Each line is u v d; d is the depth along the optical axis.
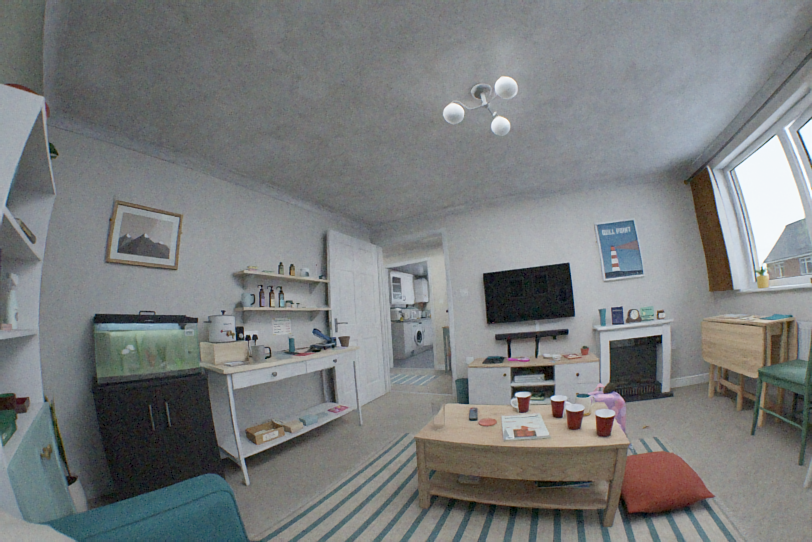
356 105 1.362
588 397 1.067
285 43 0.852
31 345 0.429
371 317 3.280
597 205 2.340
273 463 1.535
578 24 0.722
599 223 2.306
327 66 1.040
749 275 1.187
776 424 0.600
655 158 1.685
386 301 5.267
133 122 0.968
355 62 1.040
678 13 0.458
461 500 1.136
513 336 2.636
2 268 0.337
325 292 2.813
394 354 6.243
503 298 2.735
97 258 0.958
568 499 0.843
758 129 0.719
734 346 1.025
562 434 0.940
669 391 1.684
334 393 2.725
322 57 0.978
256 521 0.921
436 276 4.801
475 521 0.954
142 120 0.988
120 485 0.658
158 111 0.982
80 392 0.774
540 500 0.893
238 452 1.242
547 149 1.831
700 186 1.547
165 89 0.863
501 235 2.854
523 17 0.755
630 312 2.004
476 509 1.043
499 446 0.968
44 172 0.398
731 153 1.074
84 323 0.863
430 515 1.041
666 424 1.270
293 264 2.269
